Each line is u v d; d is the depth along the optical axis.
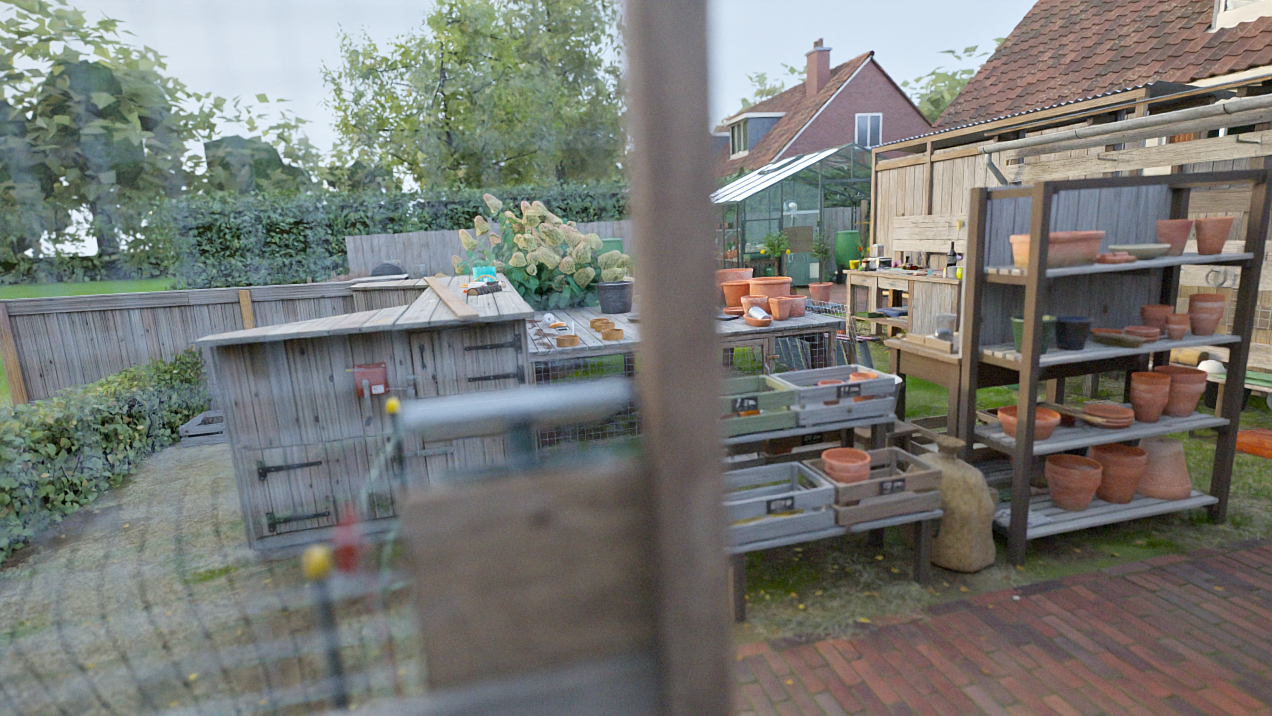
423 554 0.598
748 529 2.240
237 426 2.927
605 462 0.694
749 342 4.320
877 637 2.180
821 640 2.186
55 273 29.074
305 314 5.714
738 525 2.356
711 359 0.579
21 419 3.752
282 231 13.226
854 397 2.680
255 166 34.889
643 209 0.548
